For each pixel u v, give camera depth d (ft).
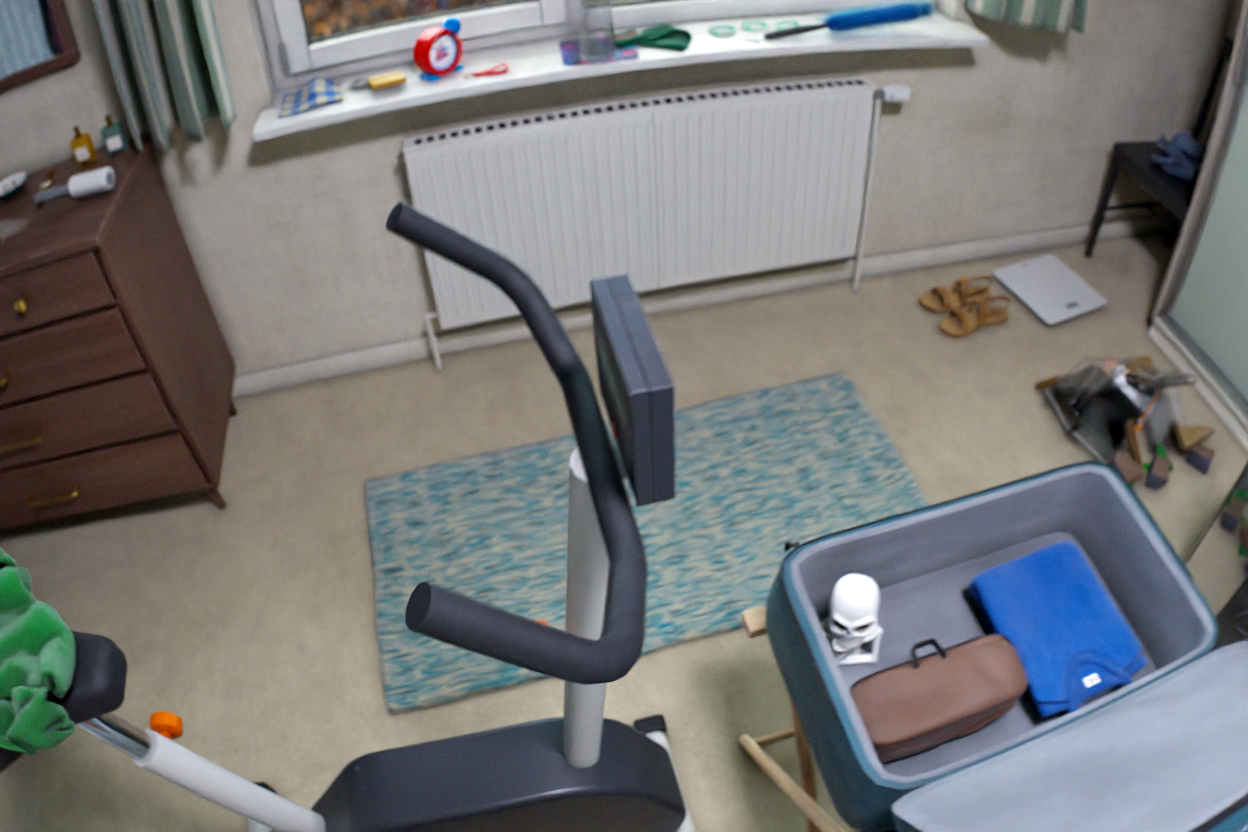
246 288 7.014
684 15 6.660
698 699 5.342
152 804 4.704
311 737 5.173
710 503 6.531
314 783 4.920
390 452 7.107
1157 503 6.183
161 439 5.824
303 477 6.932
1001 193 8.291
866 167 7.719
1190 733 2.243
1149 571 3.505
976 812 2.350
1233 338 6.579
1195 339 7.138
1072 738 2.704
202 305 6.701
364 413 7.474
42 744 2.021
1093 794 2.124
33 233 4.752
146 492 6.127
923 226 8.363
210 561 6.284
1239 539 3.724
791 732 4.944
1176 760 2.087
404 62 6.380
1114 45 7.259
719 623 5.728
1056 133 7.897
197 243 6.585
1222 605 3.428
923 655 3.750
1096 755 2.435
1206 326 6.940
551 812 3.392
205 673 5.518
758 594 5.881
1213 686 2.571
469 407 7.465
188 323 6.280
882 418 7.116
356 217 6.860
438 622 1.374
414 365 7.918
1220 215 6.423
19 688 1.997
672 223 7.263
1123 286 8.378
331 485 6.856
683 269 7.622
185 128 5.312
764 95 6.611
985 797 2.453
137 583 6.110
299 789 4.881
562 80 6.498
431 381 7.741
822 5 6.829
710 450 6.929
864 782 2.867
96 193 5.025
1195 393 7.094
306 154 6.355
